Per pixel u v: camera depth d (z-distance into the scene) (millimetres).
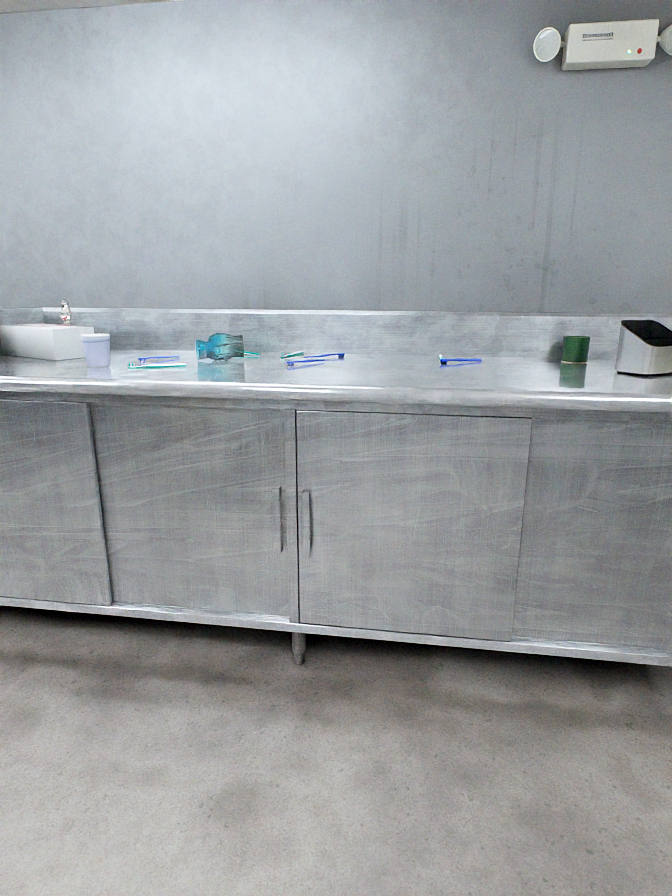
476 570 1580
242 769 1408
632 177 1937
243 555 1704
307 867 1169
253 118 2064
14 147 2218
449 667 1795
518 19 1867
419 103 1973
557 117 1923
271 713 1595
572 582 1573
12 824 1260
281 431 1583
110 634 1958
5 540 1788
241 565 1714
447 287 2119
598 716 1590
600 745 1488
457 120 1970
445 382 1523
